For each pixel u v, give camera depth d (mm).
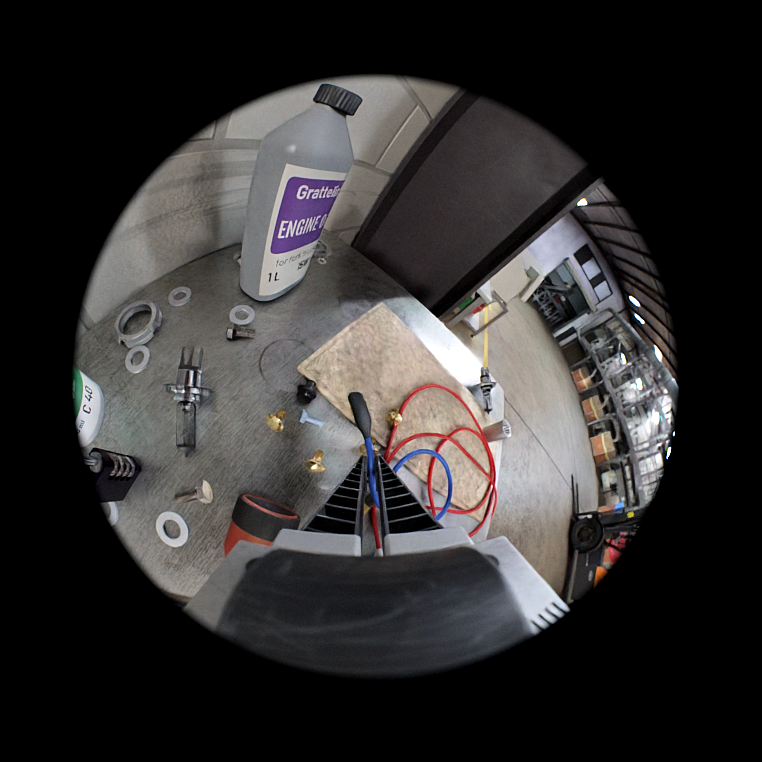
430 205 524
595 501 4735
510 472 1819
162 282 150
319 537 54
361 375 242
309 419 184
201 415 138
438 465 241
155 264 141
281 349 207
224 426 146
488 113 219
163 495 92
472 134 295
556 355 8893
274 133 72
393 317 324
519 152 275
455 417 297
